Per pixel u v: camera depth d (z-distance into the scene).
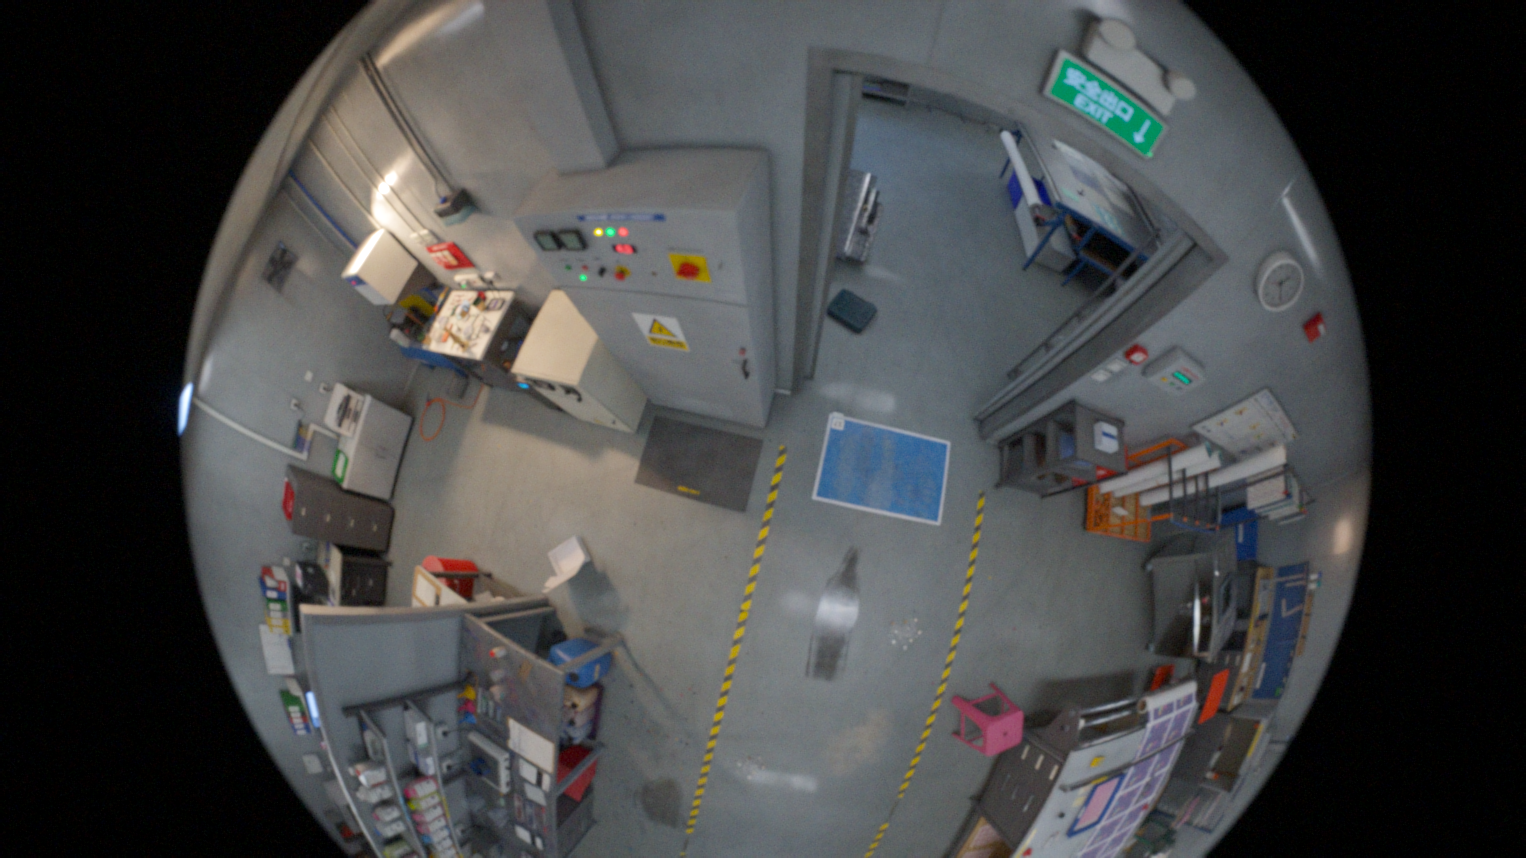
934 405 2.553
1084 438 1.549
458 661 1.251
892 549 2.279
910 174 3.360
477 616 1.455
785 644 2.120
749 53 0.571
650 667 2.068
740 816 1.709
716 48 0.559
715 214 0.799
